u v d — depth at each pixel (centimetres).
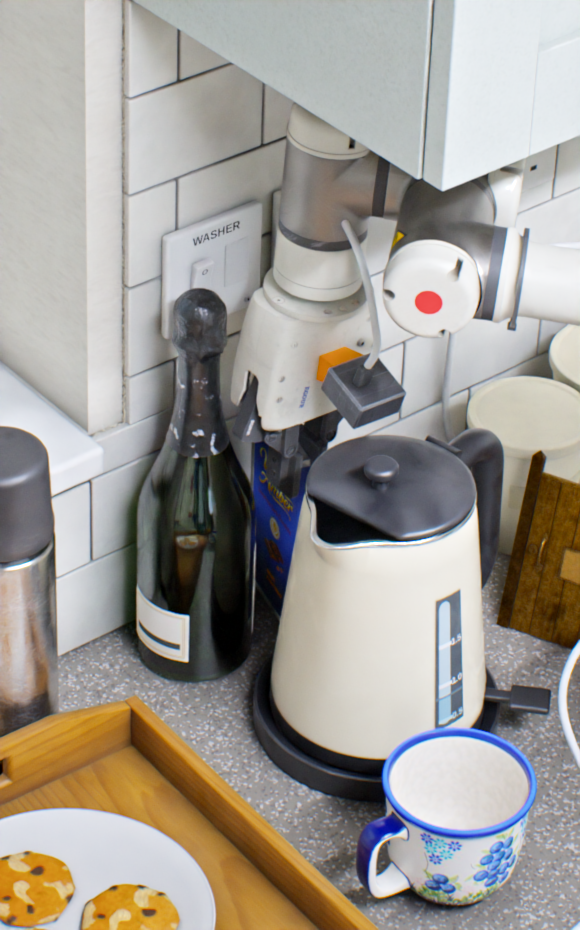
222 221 195.3
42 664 190.9
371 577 186.5
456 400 223.9
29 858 185.1
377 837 179.8
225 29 173.0
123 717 195.2
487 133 160.9
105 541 203.8
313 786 194.6
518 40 159.0
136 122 186.9
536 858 189.4
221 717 201.2
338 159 184.2
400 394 191.2
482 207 180.9
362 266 186.5
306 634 191.4
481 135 160.6
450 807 189.5
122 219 191.3
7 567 185.0
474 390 224.8
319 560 188.1
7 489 181.8
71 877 184.3
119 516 203.6
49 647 190.9
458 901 183.0
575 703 203.3
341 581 187.3
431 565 186.7
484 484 200.4
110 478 201.1
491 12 156.4
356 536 200.6
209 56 188.6
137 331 196.1
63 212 191.5
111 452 199.9
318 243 187.9
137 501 204.1
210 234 195.1
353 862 188.8
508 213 184.2
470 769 187.9
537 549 207.9
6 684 190.2
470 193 180.9
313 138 183.9
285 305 191.2
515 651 208.2
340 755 193.5
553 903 185.8
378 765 193.3
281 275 191.0
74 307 194.5
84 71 183.2
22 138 192.8
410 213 179.3
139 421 200.6
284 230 189.3
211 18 173.9
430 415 222.5
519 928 183.7
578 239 224.9
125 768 195.0
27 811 191.0
